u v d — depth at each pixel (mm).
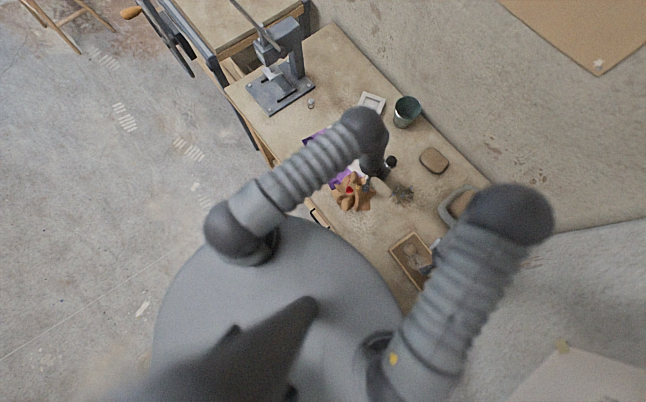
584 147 787
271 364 134
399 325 556
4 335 1669
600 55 652
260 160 1993
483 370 654
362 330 551
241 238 452
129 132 2030
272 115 1175
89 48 2209
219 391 80
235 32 1218
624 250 720
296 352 201
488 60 841
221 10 1246
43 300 1716
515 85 823
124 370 1618
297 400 517
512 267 343
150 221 1852
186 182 1934
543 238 347
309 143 490
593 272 713
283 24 993
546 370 543
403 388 379
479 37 825
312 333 548
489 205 349
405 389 377
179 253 1796
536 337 635
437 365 360
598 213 875
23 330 1675
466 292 352
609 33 624
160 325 553
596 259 753
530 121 851
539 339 625
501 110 901
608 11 610
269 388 119
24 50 2180
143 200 1892
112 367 1622
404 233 1045
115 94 2111
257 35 1263
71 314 1695
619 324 541
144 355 1637
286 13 1283
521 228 332
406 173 1116
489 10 769
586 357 517
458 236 378
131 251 1797
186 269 583
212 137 2036
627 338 509
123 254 1791
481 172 1134
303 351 539
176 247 1807
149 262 1779
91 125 2036
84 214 1859
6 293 1727
